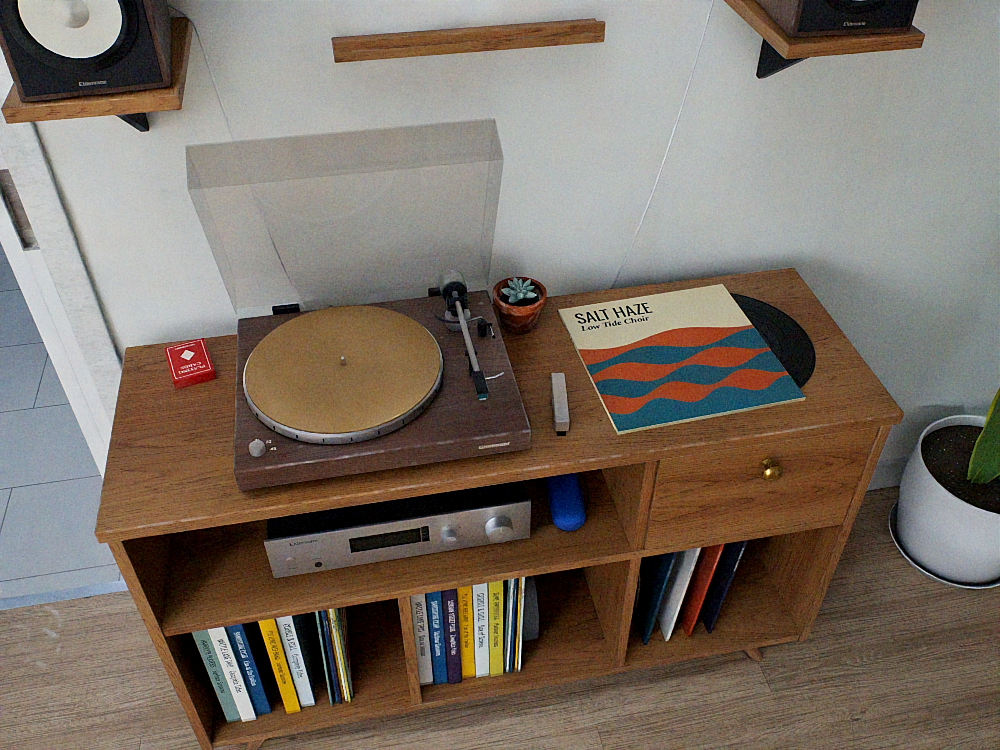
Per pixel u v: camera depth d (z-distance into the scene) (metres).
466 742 1.842
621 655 1.775
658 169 1.604
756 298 1.659
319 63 1.364
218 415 1.428
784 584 1.898
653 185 1.624
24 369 2.688
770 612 1.897
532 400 1.455
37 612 2.067
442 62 1.401
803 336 1.572
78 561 2.172
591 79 1.468
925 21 1.519
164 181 1.437
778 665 1.973
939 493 1.985
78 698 1.911
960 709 1.898
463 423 1.328
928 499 2.020
